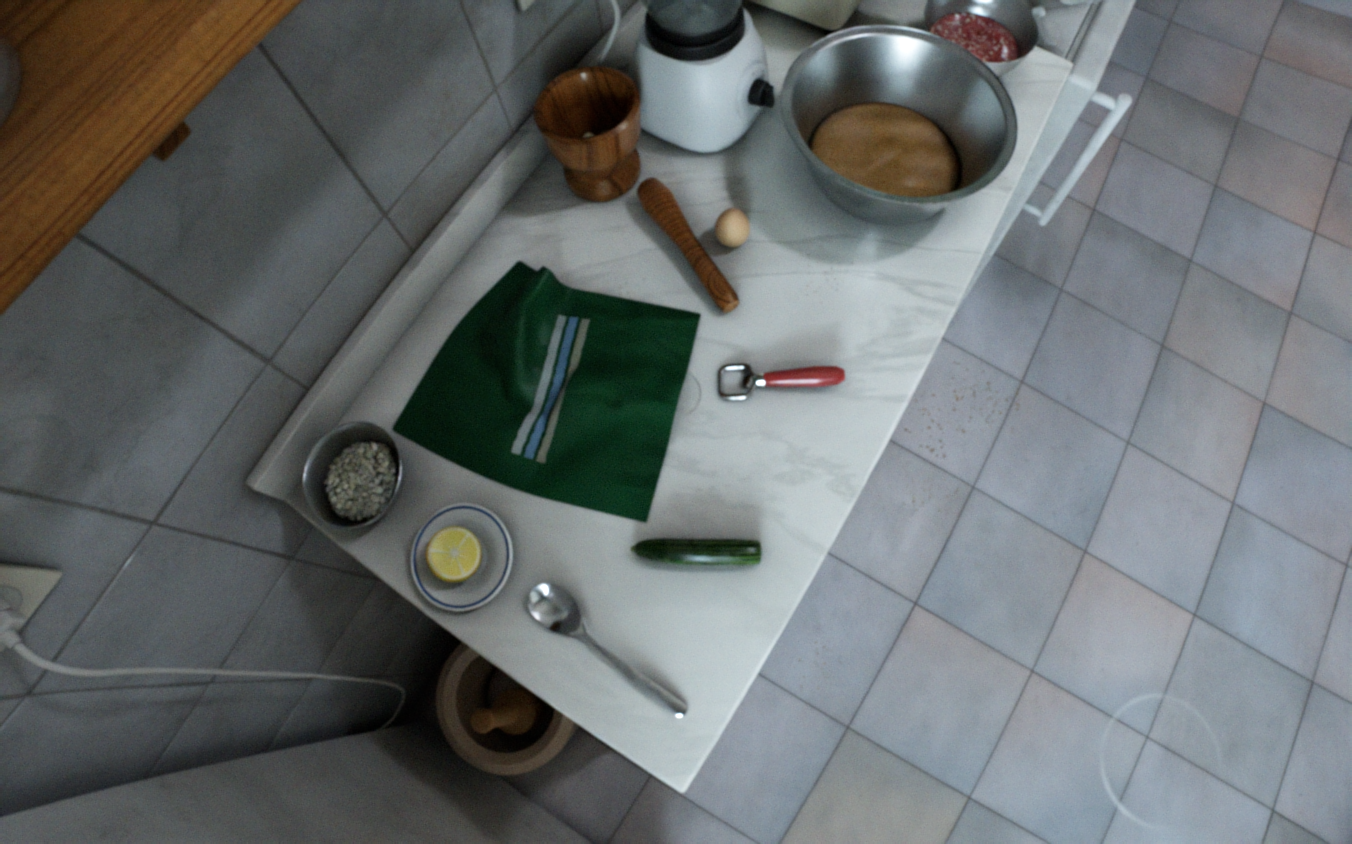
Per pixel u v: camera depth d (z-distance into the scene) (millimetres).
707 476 730
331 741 1070
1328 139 1839
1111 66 1973
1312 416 1571
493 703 1407
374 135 631
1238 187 1803
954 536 1549
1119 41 2006
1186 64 1963
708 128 811
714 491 724
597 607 694
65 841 557
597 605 694
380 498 711
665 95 790
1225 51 1972
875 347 764
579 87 780
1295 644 1403
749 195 838
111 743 686
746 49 767
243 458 686
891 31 781
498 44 712
